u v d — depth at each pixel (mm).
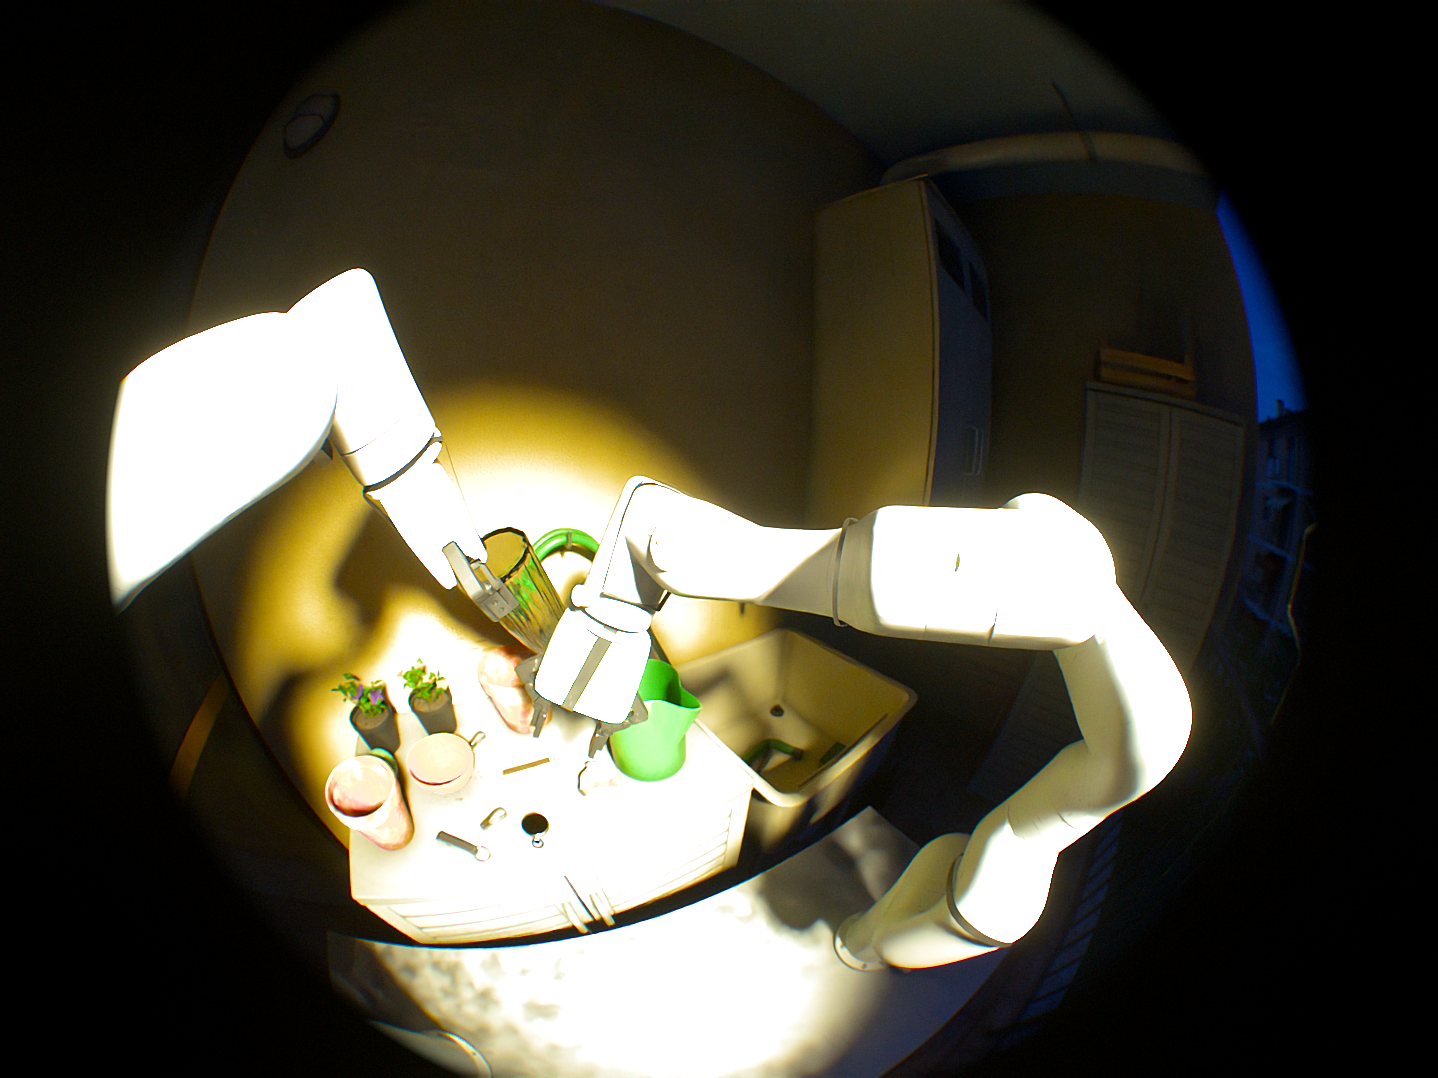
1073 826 121
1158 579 565
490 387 555
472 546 251
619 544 322
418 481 201
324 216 245
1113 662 129
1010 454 1302
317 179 190
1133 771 85
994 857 154
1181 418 451
